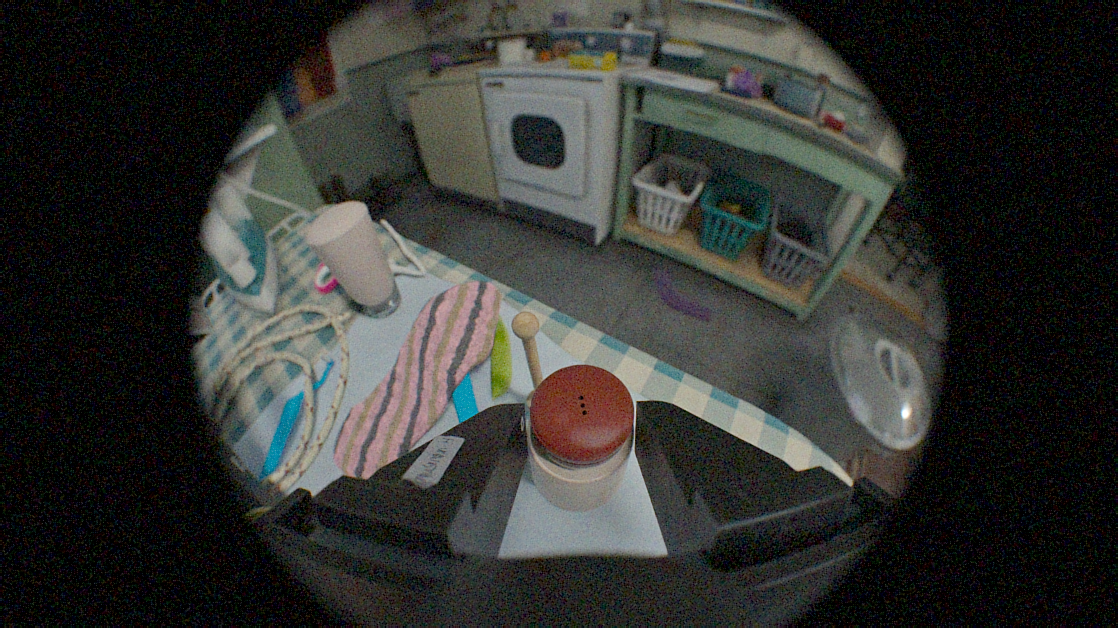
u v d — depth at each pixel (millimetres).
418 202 2089
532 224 1834
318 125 1532
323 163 1723
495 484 77
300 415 207
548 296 1467
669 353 1263
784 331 1317
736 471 69
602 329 1345
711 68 1204
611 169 1381
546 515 173
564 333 261
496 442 93
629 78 994
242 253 242
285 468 168
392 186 2316
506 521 84
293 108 1199
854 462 888
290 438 193
